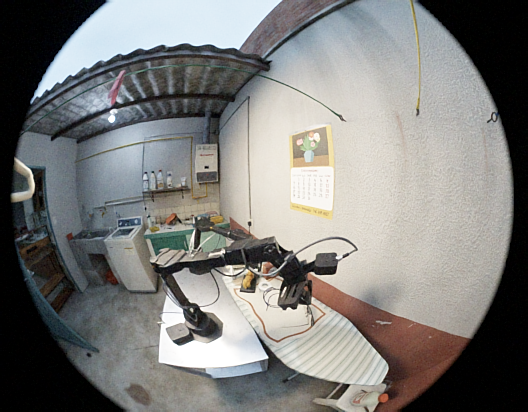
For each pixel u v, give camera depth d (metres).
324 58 0.302
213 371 0.257
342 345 0.195
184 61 0.448
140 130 1.208
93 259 0.529
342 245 0.448
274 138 0.754
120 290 0.721
